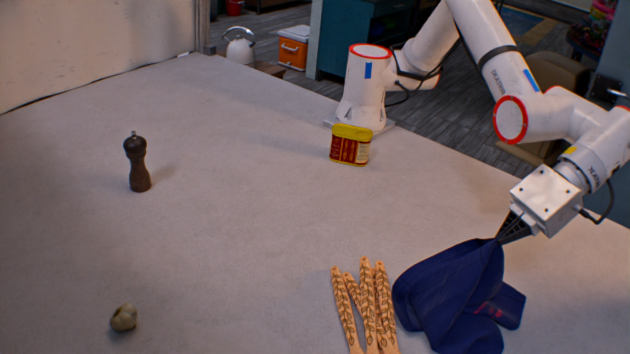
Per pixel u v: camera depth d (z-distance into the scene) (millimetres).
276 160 1133
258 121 1298
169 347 661
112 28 1422
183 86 1460
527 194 666
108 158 1072
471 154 3037
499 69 717
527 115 660
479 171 1182
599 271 884
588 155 633
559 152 3129
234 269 815
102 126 1200
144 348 653
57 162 1037
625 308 795
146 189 976
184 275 789
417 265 788
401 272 847
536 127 671
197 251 843
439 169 1171
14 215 861
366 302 732
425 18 4988
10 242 796
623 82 1493
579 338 731
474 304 733
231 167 1089
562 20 7723
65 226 855
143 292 745
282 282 800
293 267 834
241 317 726
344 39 3522
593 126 660
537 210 640
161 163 1076
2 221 841
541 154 2965
